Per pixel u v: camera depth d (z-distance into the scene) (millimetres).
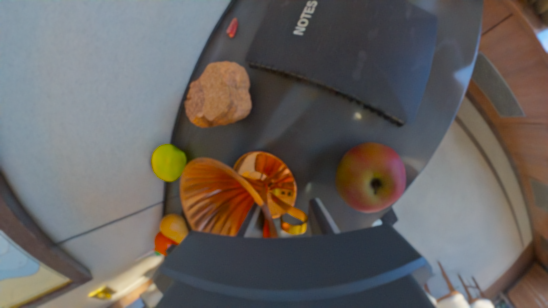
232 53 177
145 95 156
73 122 72
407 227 716
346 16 103
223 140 199
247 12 159
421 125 99
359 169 86
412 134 104
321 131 144
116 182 168
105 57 78
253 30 159
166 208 339
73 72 51
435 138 92
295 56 132
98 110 101
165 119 214
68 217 76
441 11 56
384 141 118
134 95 140
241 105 137
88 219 119
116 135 141
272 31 138
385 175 77
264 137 171
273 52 141
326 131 142
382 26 90
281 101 157
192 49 176
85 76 67
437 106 87
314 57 125
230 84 123
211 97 125
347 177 93
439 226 584
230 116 131
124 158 170
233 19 162
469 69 57
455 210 519
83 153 97
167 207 333
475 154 431
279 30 134
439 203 596
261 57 148
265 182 170
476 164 427
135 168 200
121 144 155
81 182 101
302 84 145
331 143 141
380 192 80
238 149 190
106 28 60
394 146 114
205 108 130
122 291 261
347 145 135
